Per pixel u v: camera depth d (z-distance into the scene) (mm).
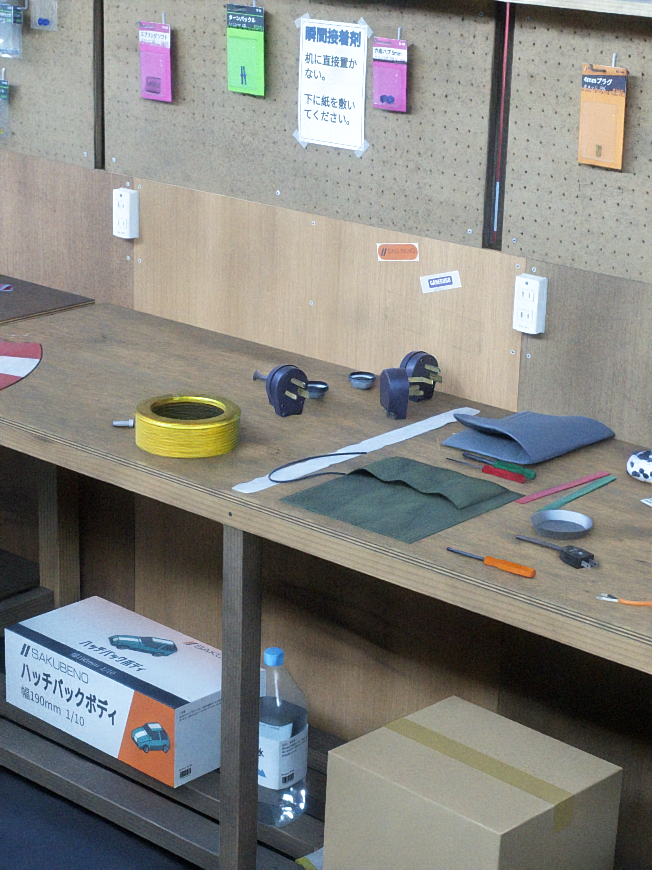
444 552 2547
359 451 2933
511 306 3109
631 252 2935
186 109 3497
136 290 3693
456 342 3200
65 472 3867
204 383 3254
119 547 3896
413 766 2891
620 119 2868
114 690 3319
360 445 2961
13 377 3244
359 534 2601
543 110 3007
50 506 3885
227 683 2841
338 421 3075
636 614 2368
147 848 3264
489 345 3156
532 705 3265
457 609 3329
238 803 2885
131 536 3864
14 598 3893
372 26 3171
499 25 3022
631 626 2333
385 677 3480
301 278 3401
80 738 3418
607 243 2960
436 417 3108
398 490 2770
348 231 3304
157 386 3229
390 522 2645
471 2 3029
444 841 2788
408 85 3148
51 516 3890
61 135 3738
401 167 3196
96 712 3369
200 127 3484
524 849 2764
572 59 2929
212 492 2762
